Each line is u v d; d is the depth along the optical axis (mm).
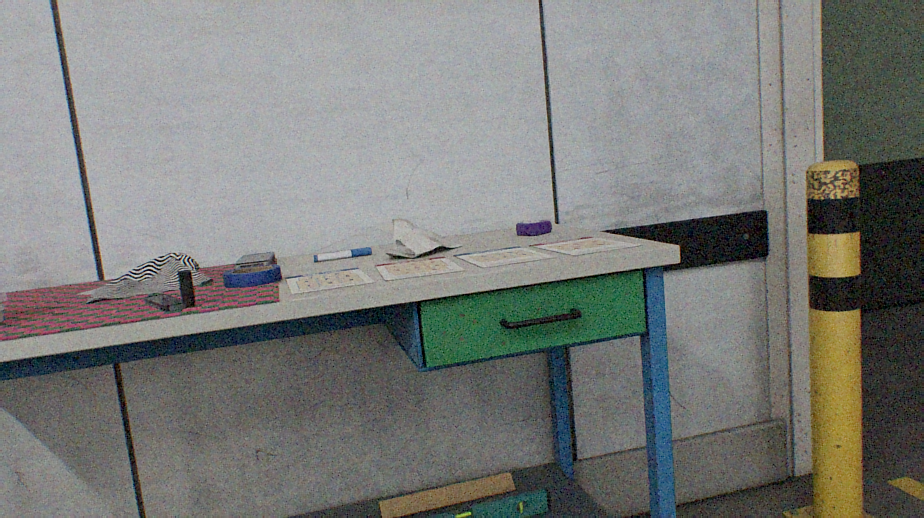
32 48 1619
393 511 1803
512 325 1271
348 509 1866
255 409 1844
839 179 1776
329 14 1769
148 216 1724
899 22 3898
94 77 1658
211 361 1802
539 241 1608
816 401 1910
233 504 1861
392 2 1802
